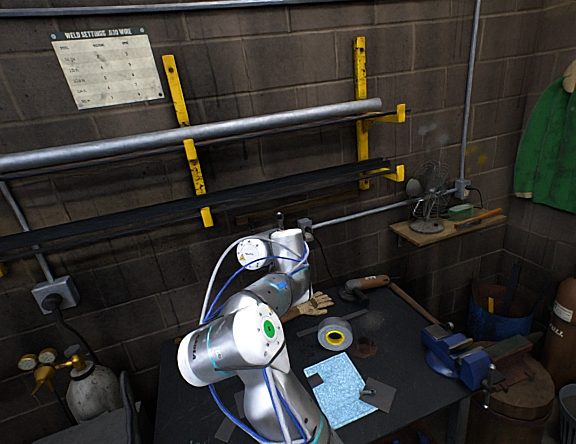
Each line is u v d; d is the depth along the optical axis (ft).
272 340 1.659
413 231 5.373
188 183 4.326
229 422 3.420
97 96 3.649
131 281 4.524
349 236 5.529
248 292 2.158
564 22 5.043
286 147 4.608
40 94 3.487
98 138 3.806
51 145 3.672
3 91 3.382
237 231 4.805
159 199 4.270
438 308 7.011
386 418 3.261
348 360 3.979
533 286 6.551
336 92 4.573
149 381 5.191
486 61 5.244
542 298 6.436
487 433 4.761
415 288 6.540
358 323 4.586
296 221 5.079
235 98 4.154
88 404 4.014
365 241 5.683
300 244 2.886
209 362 1.660
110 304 4.536
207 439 3.296
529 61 5.521
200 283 4.894
